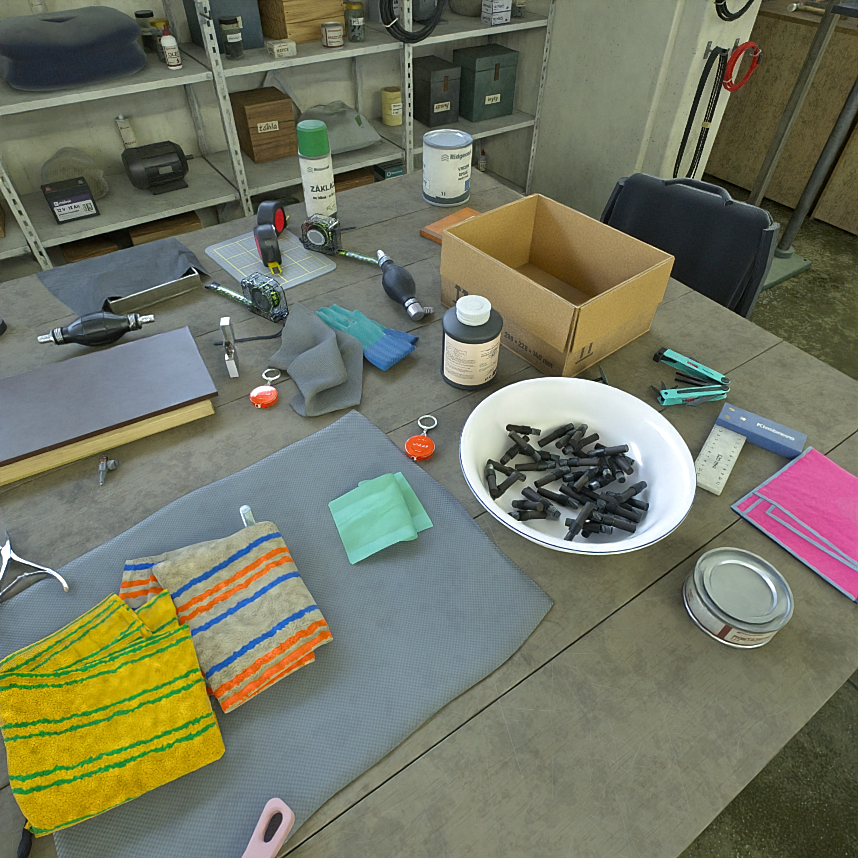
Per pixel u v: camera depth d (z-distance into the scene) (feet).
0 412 2.621
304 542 2.275
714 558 2.102
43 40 5.834
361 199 4.414
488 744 1.777
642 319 3.123
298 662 1.886
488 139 11.063
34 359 3.059
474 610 2.078
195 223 7.914
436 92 9.073
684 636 2.021
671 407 2.830
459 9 8.801
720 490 2.438
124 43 6.285
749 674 1.930
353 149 8.593
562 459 2.511
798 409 2.826
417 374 2.992
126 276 3.474
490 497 2.154
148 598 2.051
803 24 9.678
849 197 10.140
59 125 7.472
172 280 3.513
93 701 1.746
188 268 3.522
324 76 8.964
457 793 1.685
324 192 3.897
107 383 2.763
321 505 2.400
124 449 2.617
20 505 2.396
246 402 2.837
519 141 10.408
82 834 1.602
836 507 2.368
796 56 9.948
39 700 1.703
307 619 1.967
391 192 4.503
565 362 2.834
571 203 9.976
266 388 2.861
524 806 1.663
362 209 4.296
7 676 1.693
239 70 6.815
